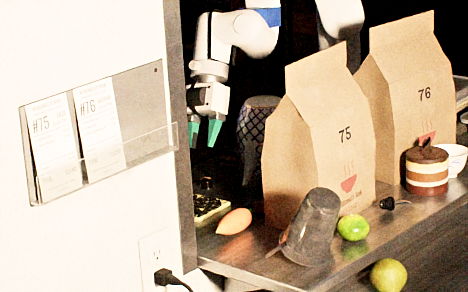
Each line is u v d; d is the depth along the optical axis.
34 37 1.715
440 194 2.289
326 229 1.974
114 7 1.827
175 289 2.060
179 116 1.981
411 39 2.376
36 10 1.708
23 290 1.788
